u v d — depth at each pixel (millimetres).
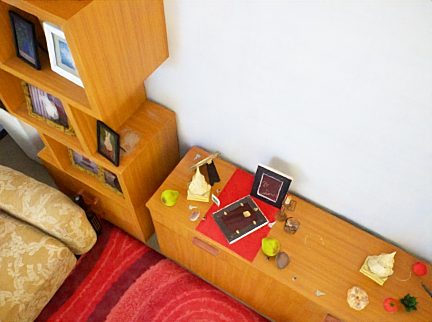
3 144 2812
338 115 1374
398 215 1602
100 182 2126
